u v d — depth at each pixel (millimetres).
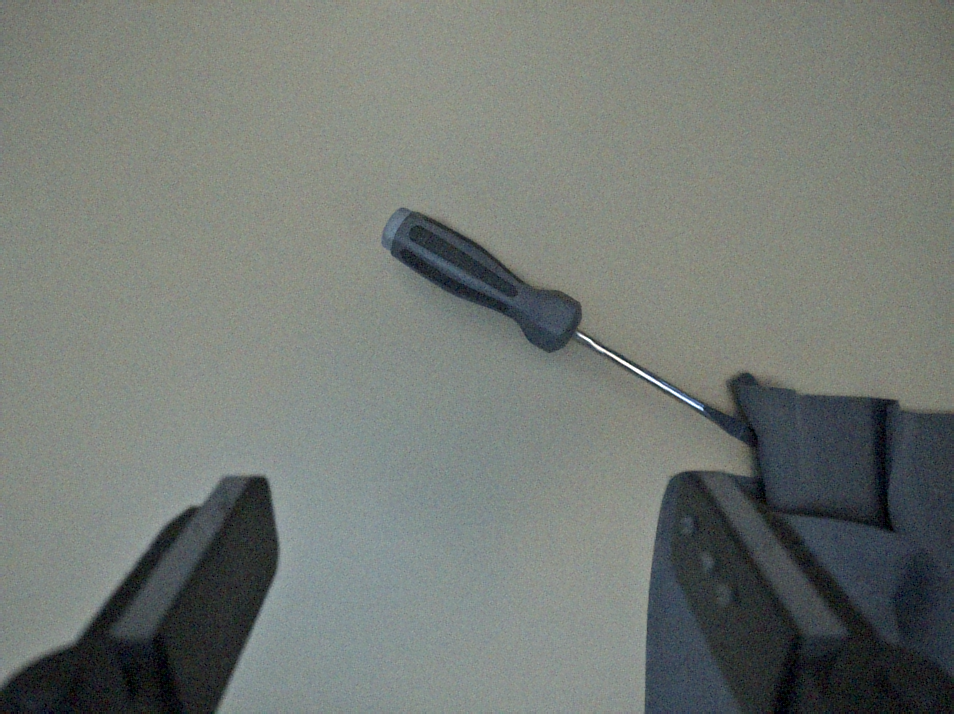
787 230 296
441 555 281
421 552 282
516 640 276
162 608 73
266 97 312
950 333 288
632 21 312
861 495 278
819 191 298
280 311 298
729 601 83
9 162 311
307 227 303
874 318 290
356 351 294
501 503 284
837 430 282
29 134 313
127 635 70
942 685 61
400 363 293
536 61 310
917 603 252
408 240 274
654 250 297
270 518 106
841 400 284
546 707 272
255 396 293
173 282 301
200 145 309
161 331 298
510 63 311
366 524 284
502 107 308
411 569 281
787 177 299
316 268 300
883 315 290
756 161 301
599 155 303
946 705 59
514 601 278
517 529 282
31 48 318
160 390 294
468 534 282
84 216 306
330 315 297
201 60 315
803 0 310
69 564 285
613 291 295
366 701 274
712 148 302
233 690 277
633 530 281
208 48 316
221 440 291
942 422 278
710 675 271
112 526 287
